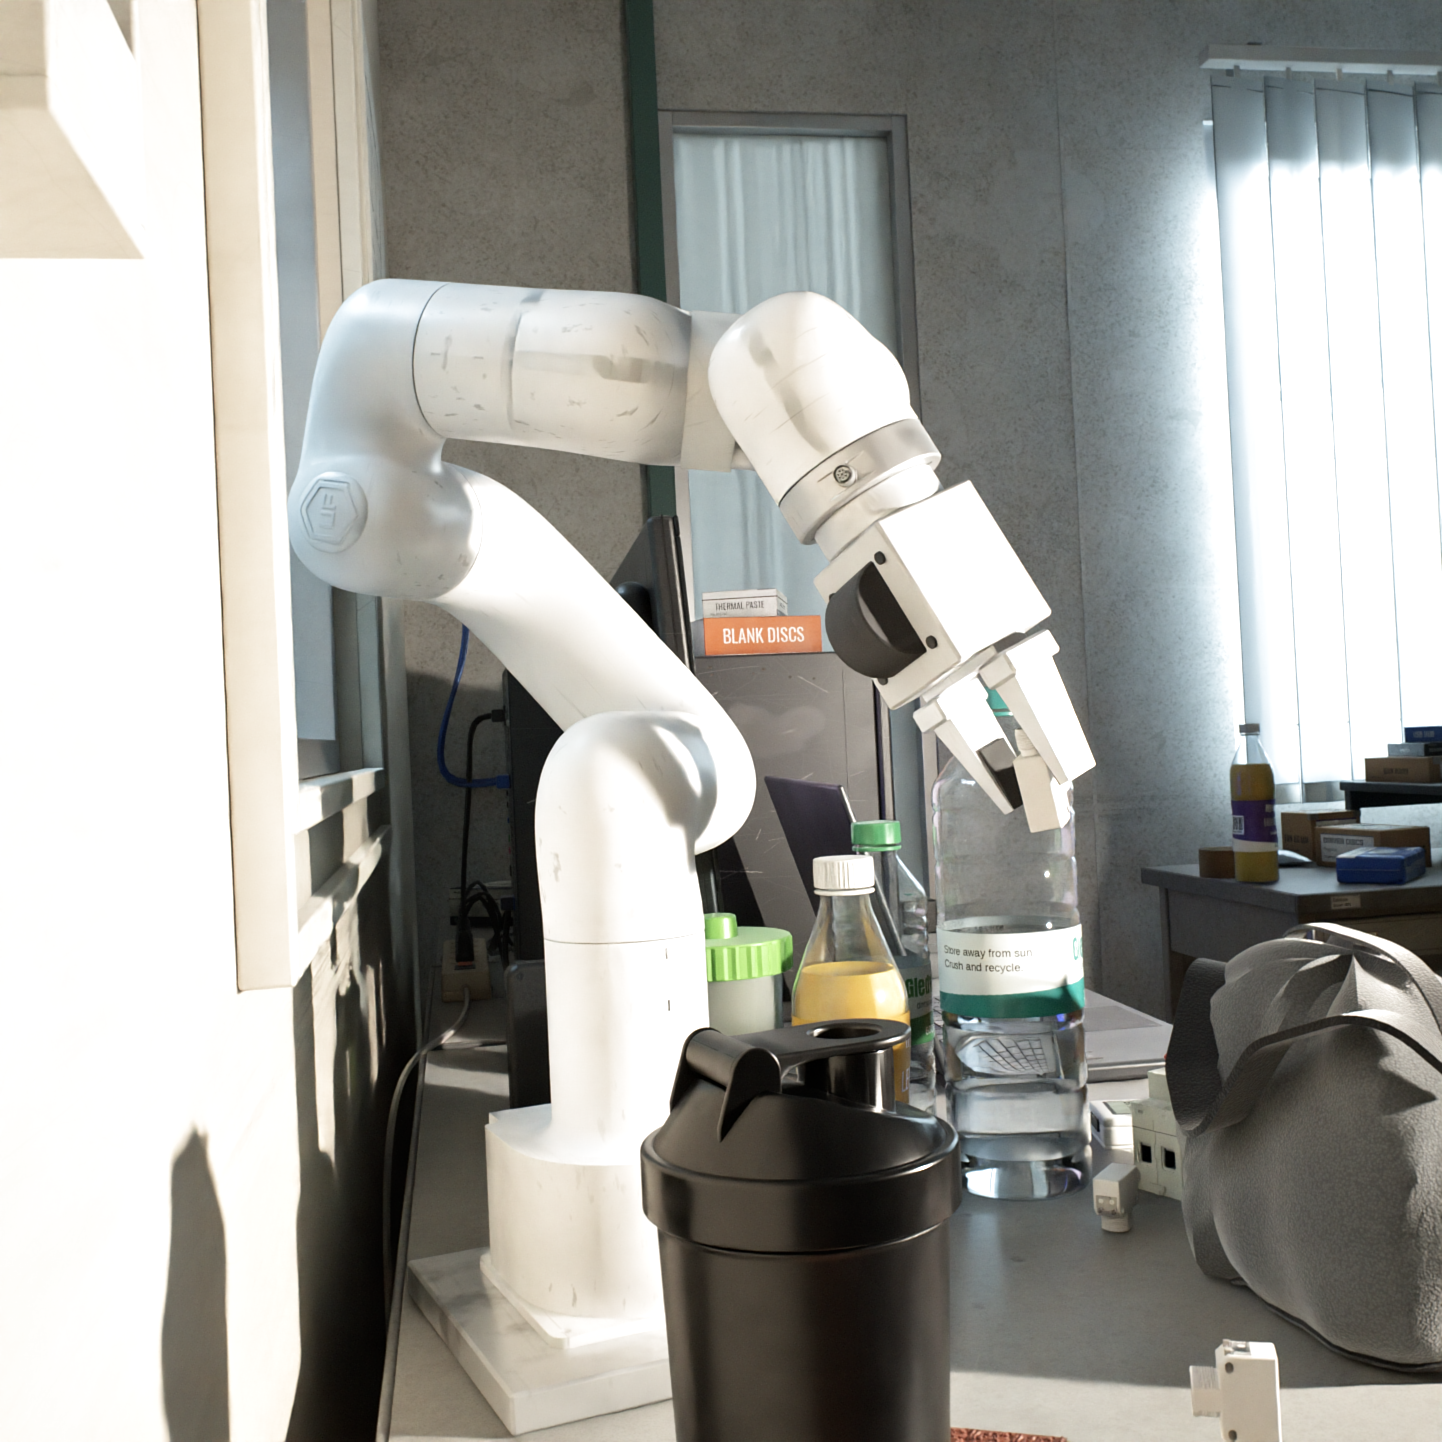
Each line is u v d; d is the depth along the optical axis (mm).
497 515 860
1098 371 3089
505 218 2896
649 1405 662
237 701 585
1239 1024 780
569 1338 681
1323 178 3096
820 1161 429
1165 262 3120
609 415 730
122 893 395
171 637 480
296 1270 734
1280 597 3074
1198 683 3109
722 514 2998
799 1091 459
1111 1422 625
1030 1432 620
